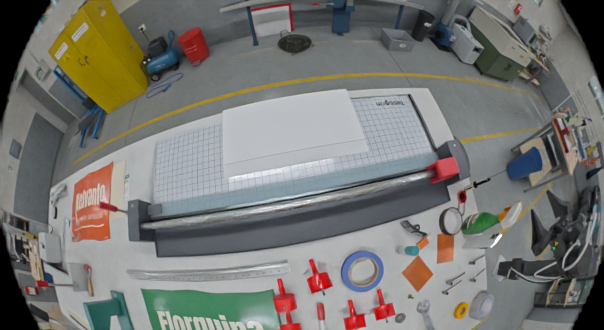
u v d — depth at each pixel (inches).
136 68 62.20
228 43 81.15
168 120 66.55
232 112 23.63
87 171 22.21
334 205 20.70
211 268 18.57
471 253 18.41
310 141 22.22
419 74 74.29
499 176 58.65
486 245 14.31
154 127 65.81
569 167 23.46
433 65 77.63
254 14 70.39
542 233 6.15
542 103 84.21
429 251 18.95
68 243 16.97
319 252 19.34
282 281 18.36
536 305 30.58
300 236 19.72
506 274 14.60
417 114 23.78
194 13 59.29
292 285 18.23
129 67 56.52
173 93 71.31
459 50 77.57
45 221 42.35
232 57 76.88
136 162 22.58
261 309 17.24
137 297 16.32
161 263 18.34
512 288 41.43
